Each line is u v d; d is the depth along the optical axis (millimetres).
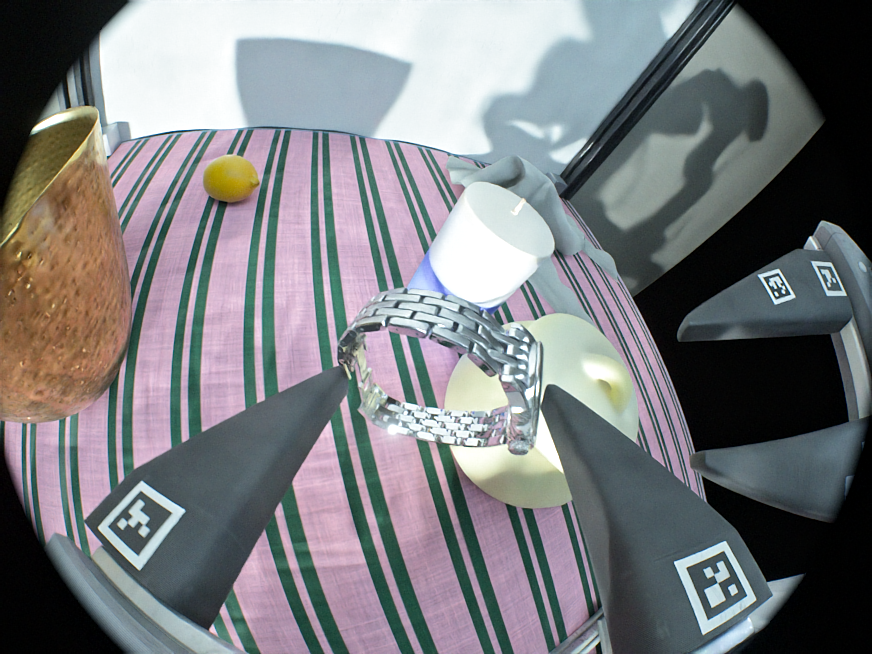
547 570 175
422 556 155
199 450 55
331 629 107
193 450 54
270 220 237
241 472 53
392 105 343
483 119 400
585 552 194
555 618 151
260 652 79
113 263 86
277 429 71
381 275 257
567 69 321
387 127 377
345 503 157
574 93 368
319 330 208
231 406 156
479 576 159
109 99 129
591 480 60
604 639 125
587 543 53
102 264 75
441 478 189
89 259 63
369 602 127
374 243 273
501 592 156
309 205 265
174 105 210
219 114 255
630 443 70
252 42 189
